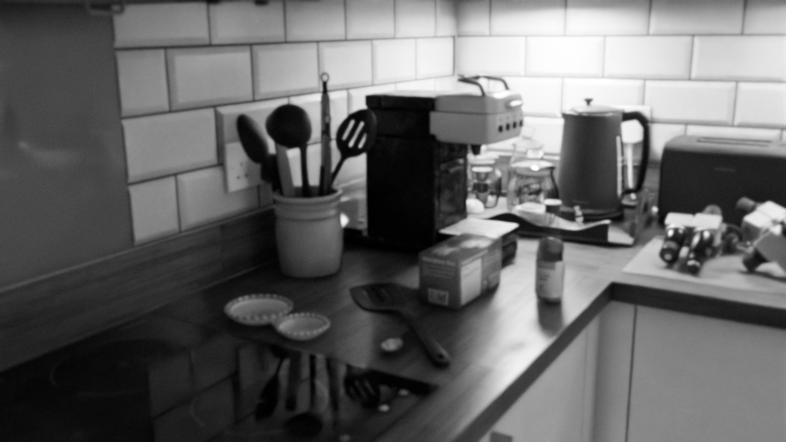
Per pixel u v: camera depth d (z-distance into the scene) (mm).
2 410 914
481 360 1044
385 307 1230
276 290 1332
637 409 1412
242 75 1381
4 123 1008
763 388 1288
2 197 1018
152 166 1228
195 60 1280
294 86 1511
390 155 1503
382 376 990
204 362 1038
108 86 1141
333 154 1652
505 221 1661
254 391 954
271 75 1448
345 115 1673
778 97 1709
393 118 1480
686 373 1350
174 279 1285
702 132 1807
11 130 1018
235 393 949
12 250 1040
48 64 1053
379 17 1742
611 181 1698
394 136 1490
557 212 1222
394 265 1463
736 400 1315
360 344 1101
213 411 905
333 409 907
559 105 1975
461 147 1535
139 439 845
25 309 1054
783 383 1269
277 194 1382
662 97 1836
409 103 1453
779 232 1332
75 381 987
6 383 984
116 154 1168
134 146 1193
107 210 1166
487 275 1299
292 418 887
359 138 1371
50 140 1069
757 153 1579
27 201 1050
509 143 2065
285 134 1259
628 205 1834
